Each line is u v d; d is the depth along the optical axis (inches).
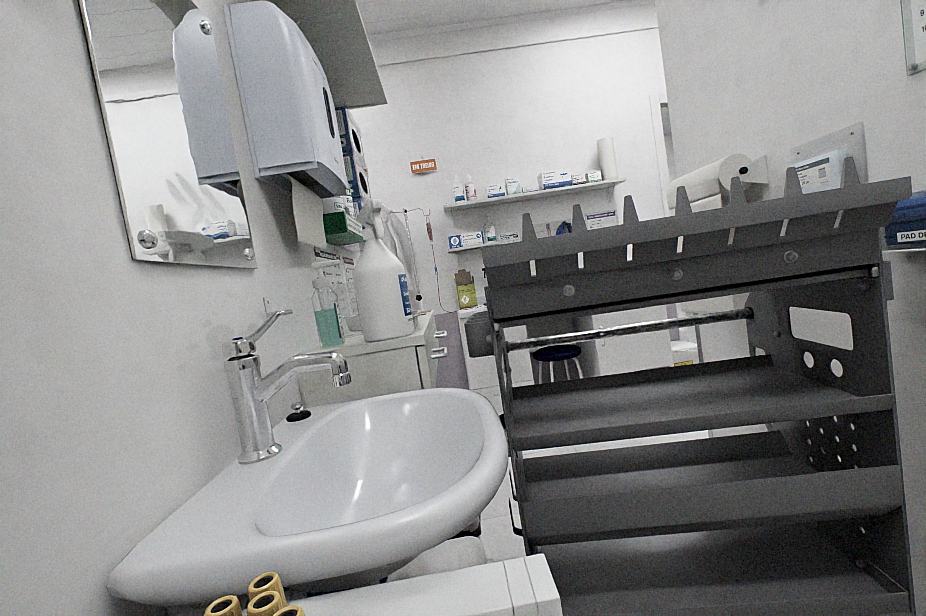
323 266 33.44
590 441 31.50
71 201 14.35
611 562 39.76
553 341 47.32
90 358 14.09
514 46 121.77
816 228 27.50
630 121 125.34
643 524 31.42
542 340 47.48
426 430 27.17
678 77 62.79
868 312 30.16
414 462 25.81
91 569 12.92
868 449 32.06
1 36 12.81
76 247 14.25
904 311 36.88
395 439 27.53
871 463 31.97
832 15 38.93
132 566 13.02
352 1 37.87
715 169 50.38
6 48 12.90
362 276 31.62
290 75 29.47
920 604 39.63
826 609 30.89
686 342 122.26
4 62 12.77
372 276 31.42
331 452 25.23
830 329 44.37
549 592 12.08
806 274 31.42
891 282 30.33
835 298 33.08
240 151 28.28
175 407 17.85
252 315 26.18
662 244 28.20
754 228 27.52
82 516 12.90
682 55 61.06
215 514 15.59
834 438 35.55
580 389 44.71
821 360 35.70
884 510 30.42
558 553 42.16
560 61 123.31
